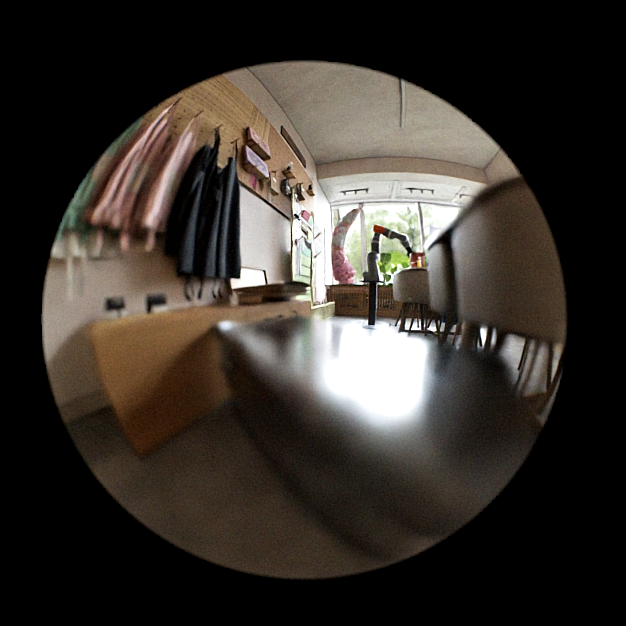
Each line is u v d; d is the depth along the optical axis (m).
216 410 0.587
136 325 0.327
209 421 0.517
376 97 0.925
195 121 0.483
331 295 3.660
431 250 0.645
